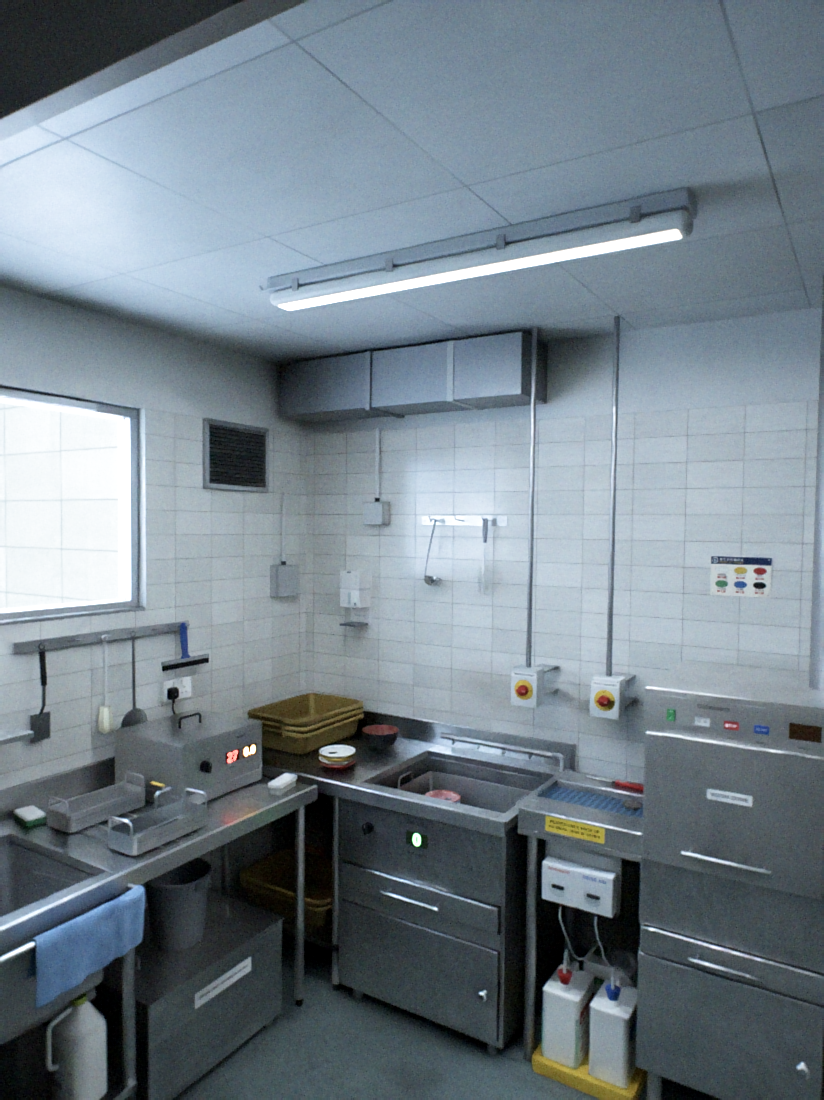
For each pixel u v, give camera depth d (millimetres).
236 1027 2618
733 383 2778
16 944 1942
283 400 3546
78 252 2170
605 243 1834
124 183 1727
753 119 1430
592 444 3062
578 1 1114
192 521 3214
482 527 3281
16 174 1688
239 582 3464
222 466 3334
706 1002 2247
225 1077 2527
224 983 2560
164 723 2891
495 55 1244
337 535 3754
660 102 1376
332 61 1265
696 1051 2266
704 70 1279
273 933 2767
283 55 1250
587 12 1138
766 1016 2161
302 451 3812
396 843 2793
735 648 2803
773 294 2490
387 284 2164
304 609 3866
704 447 2838
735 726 2188
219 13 467
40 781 2637
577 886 2482
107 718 2797
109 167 1650
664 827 2293
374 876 2832
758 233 1979
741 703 2182
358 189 1745
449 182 1704
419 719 3514
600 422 3042
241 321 2889
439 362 3102
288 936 3397
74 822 2421
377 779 3038
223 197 1795
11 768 2569
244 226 1968
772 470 2719
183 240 2070
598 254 2143
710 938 2248
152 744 2682
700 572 2860
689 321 2824
